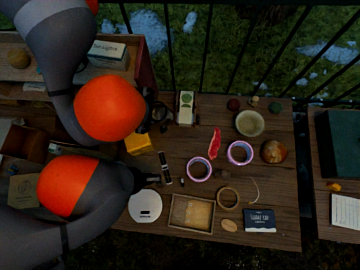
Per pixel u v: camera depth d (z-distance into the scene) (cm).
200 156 96.4
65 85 45.4
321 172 84.4
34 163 102.3
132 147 90.0
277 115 98.6
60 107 44.5
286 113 98.5
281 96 160.0
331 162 78.6
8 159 104.1
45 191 40.9
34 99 92.1
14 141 99.5
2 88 90.5
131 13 231.5
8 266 32.3
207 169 94.5
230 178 92.6
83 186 40.9
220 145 97.0
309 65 122.0
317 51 199.4
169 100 105.4
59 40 38.3
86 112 39.7
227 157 93.8
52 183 40.6
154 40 218.5
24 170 101.8
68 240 36.7
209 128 99.7
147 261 162.9
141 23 226.2
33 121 108.7
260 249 158.5
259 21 207.1
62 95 45.1
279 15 202.9
